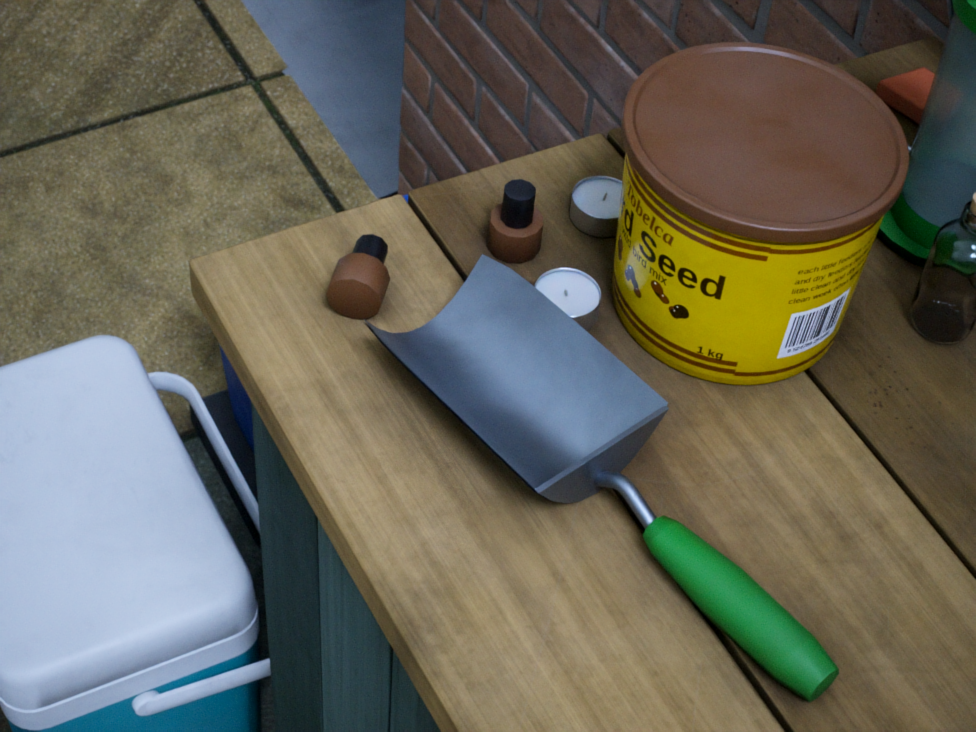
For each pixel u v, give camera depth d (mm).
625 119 850
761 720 764
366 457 854
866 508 853
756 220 805
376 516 829
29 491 1507
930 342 938
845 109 873
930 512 856
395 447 860
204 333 2110
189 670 1481
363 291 901
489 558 817
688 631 795
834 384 911
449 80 1979
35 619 1414
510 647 783
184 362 2075
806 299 854
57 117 2381
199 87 2446
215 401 1984
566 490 819
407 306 929
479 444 865
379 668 940
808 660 757
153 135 2364
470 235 971
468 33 1885
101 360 1622
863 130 862
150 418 1576
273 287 932
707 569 788
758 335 871
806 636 766
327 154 2360
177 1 2589
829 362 922
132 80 2448
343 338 909
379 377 892
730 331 870
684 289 860
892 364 925
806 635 766
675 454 870
